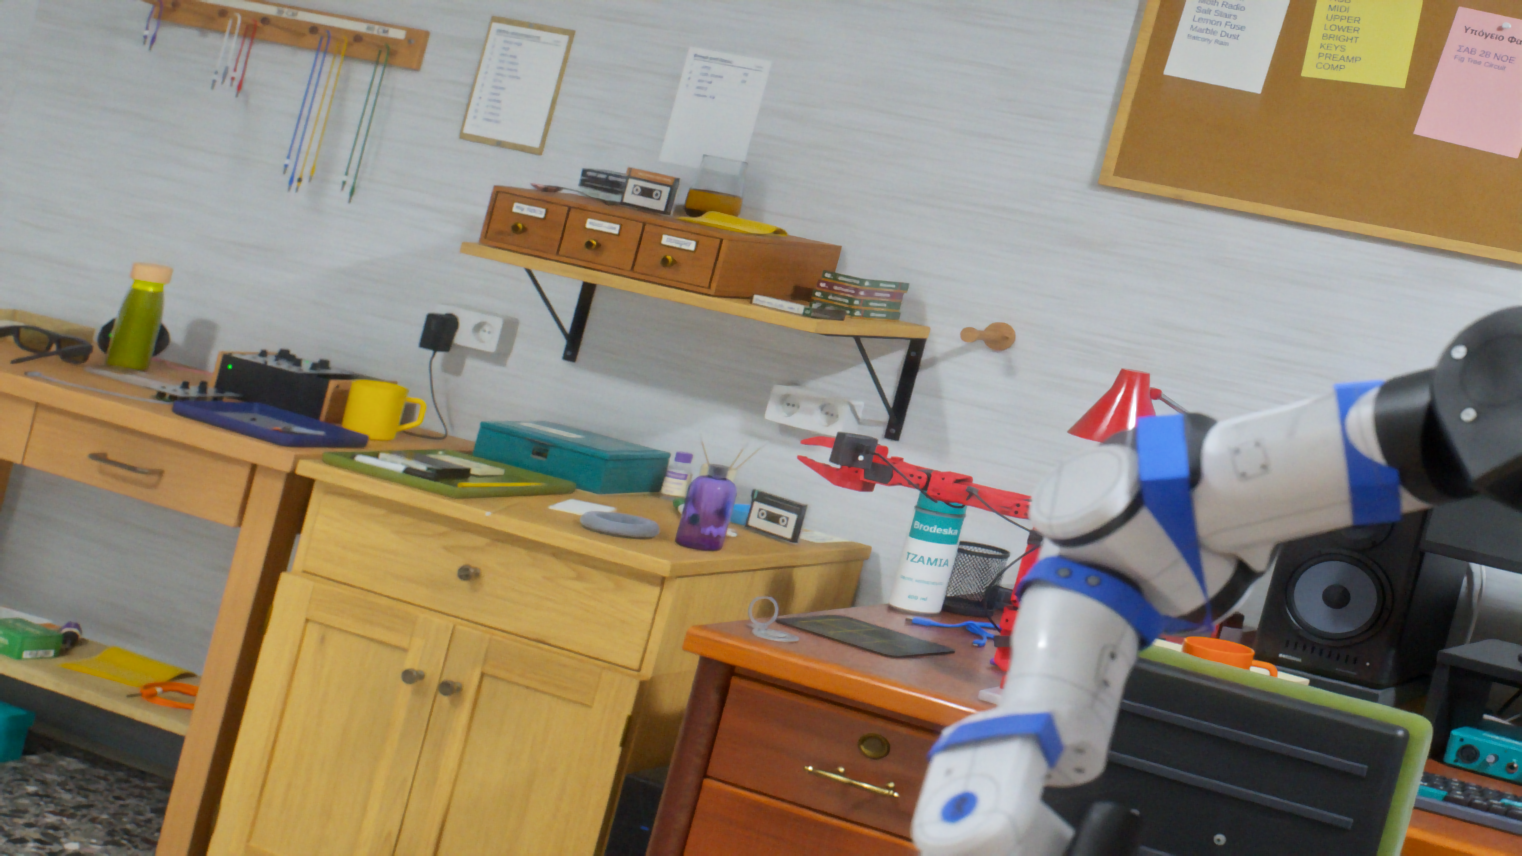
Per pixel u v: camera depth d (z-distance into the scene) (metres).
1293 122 3.847
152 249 4.665
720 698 3.203
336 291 4.498
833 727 3.144
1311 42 3.847
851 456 3.142
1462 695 3.270
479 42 4.435
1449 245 3.732
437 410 4.330
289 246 4.547
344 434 4.096
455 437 4.345
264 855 3.830
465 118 4.424
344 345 4.480
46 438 4.126
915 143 4.096
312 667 3.839
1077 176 3.984
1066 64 4.010
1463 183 3.739
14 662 4.326
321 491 3.881
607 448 4.069
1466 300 3.731
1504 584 3.669
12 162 4.814
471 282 4.391
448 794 3.717
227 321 4.583
